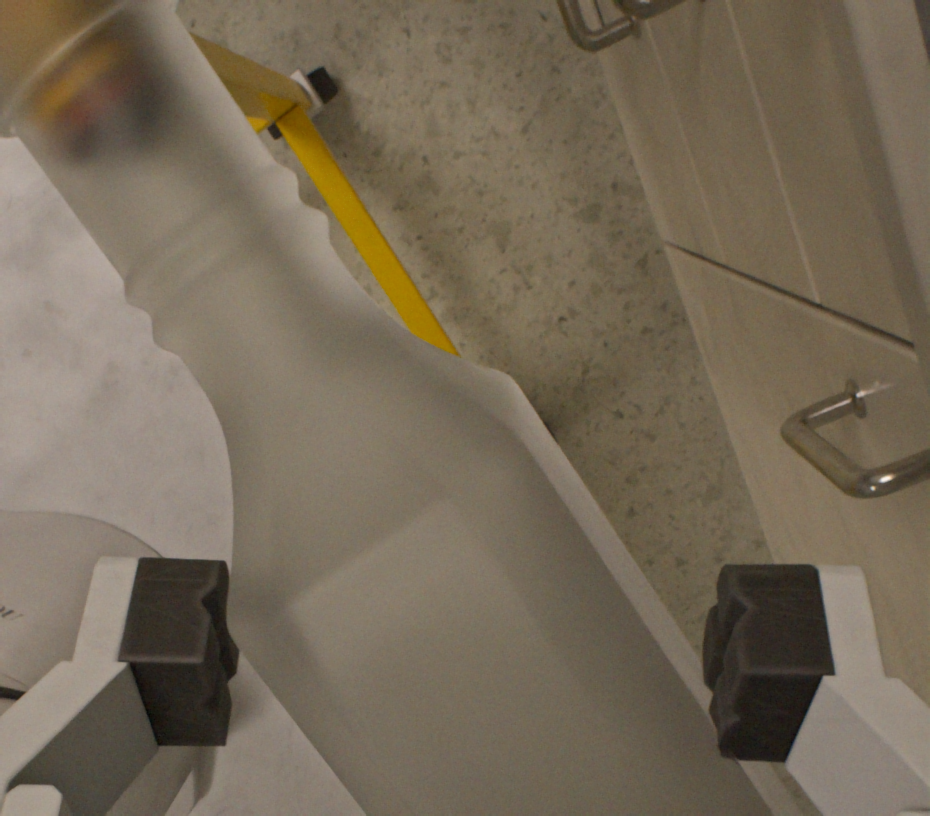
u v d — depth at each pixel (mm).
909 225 375
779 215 640
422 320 1060
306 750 606
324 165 1017
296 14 1152
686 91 747
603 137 1175
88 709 138
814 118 519
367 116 1182
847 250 545
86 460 554
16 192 511
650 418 1277
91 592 146
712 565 1336
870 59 358
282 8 1151
